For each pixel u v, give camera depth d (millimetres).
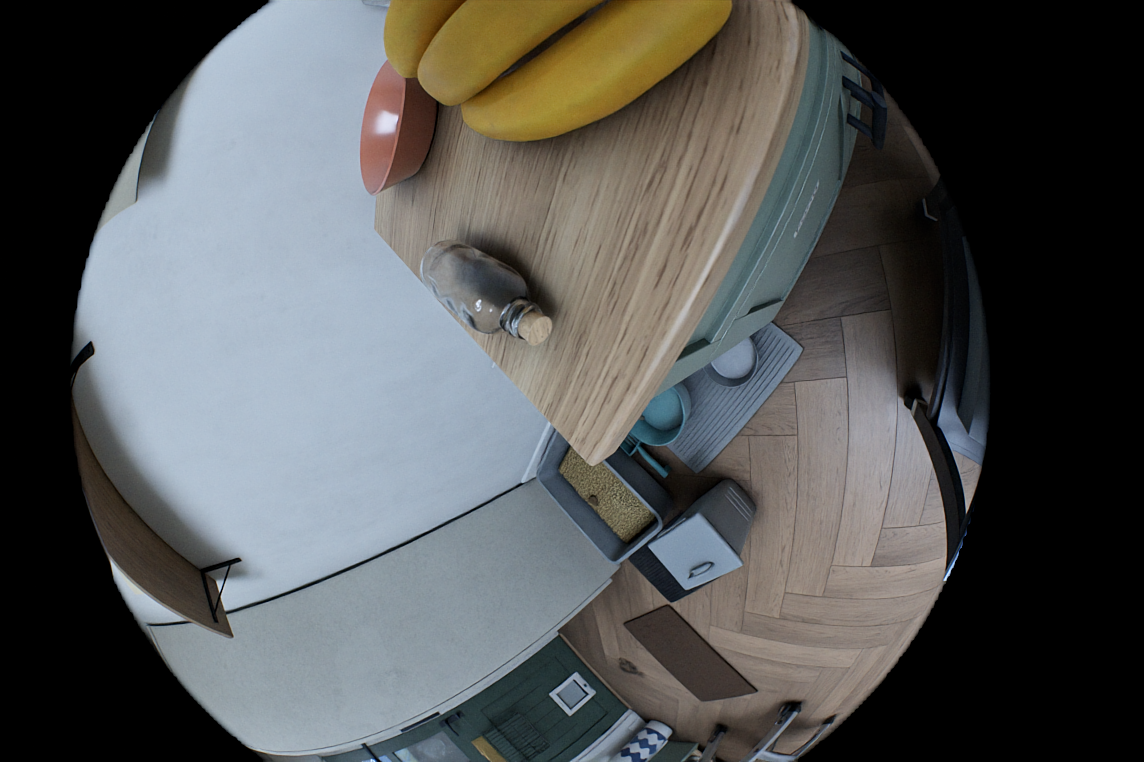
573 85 84
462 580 1072
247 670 498
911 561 332
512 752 1171
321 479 633
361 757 845
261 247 301
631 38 61
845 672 413
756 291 252
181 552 407
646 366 134
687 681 1057
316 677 621
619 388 148
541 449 1327
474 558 1152
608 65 72
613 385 150
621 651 1423
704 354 250
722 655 902
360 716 572
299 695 536
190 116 113
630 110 101
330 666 675
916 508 355
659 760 1060
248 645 579
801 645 621
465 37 67
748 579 802
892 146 224
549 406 191
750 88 63
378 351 538
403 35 81
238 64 113
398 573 1020
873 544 464
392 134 256
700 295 110
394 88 214
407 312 527
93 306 104
